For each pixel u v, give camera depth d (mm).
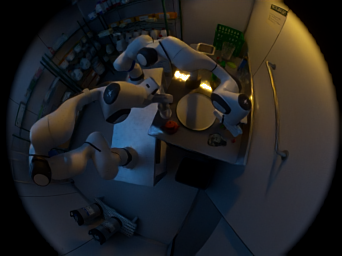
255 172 377
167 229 1166
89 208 896
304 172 106
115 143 803
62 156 257
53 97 1087
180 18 901
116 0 483
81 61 1180
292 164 171
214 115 657
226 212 442
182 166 1418
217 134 612
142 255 679
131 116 851
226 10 572
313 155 86
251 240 153
